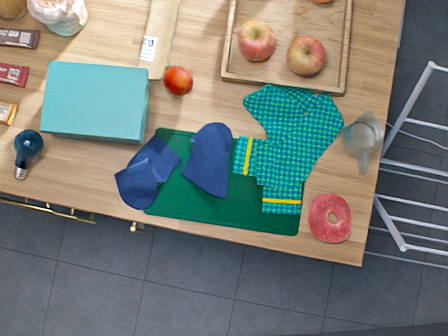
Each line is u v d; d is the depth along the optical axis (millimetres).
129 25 1339
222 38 1336
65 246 2184
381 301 2166
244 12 1337
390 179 2218
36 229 2191
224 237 1286
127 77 1234
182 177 1296
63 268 2175
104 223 2195
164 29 1333
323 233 1263
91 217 1951
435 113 2248
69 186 1297
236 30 1332
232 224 1285
